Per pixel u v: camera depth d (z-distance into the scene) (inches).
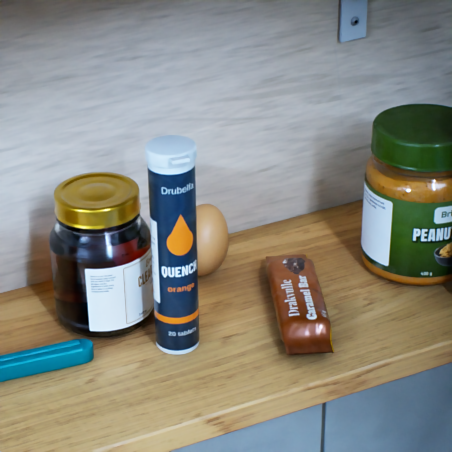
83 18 30.79
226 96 33.56
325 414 40.58
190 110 33.31
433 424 42.94
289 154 35.34
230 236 35.45
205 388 28.83
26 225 32.95
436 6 34.96
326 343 29.51
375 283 32.58
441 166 30.37
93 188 30.35
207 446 39.03
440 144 30.09
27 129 31.62
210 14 32.17
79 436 27.50
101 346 30.72
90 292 30.17
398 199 31.03
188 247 28.66
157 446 27.66
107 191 30.16
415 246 31.46
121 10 31.10
